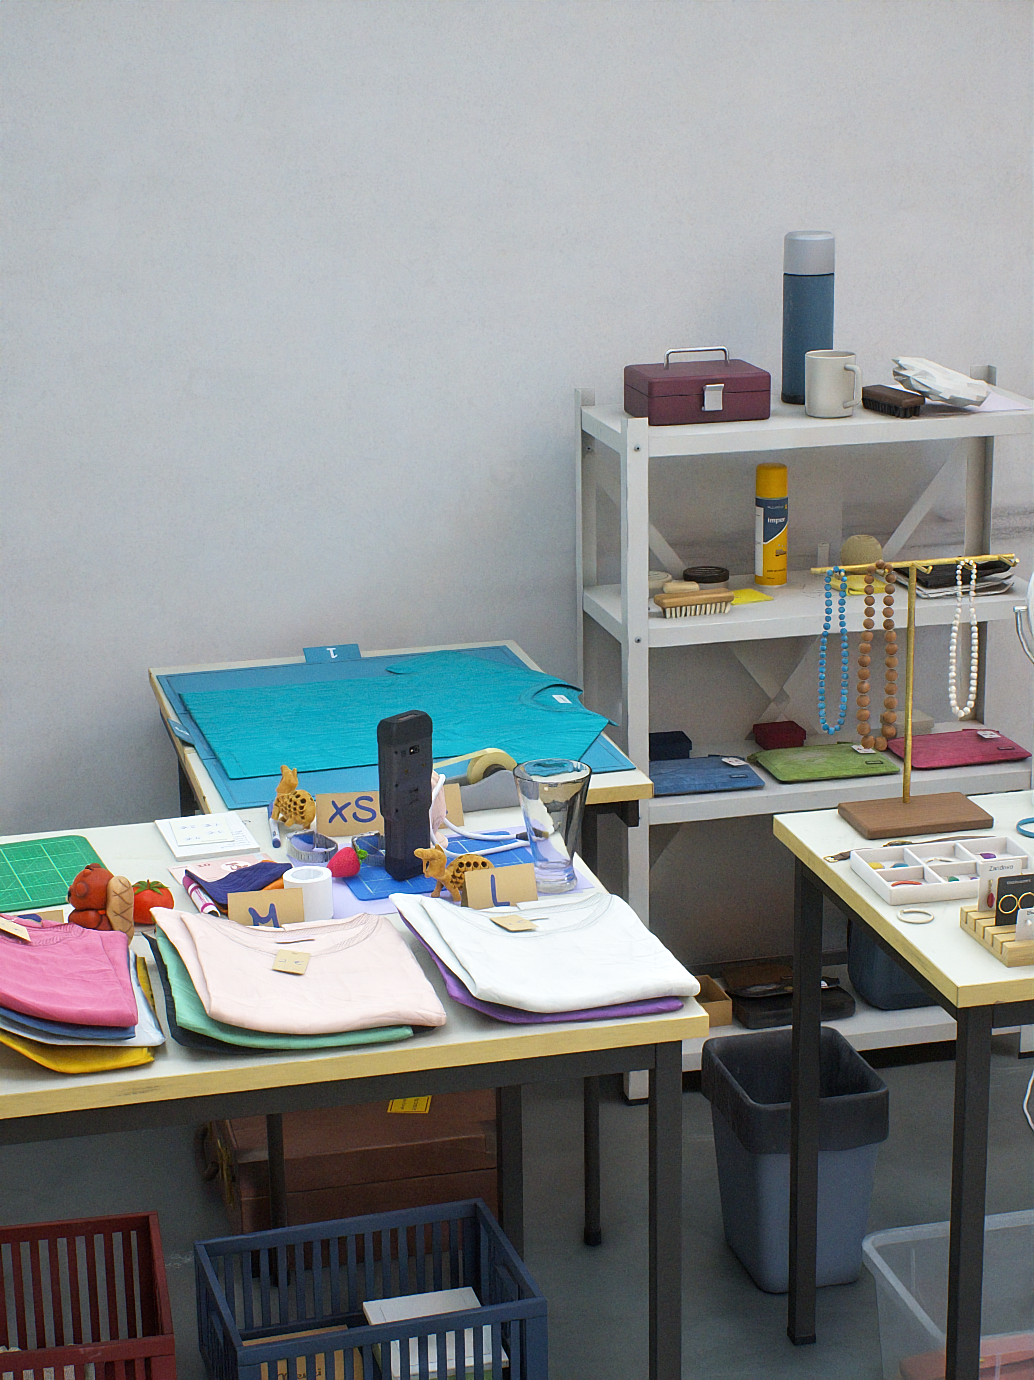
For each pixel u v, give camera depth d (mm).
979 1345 2980
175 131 4051
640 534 4021
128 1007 2656
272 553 4265
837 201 4339
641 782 3586
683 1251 3803
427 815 3162
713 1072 3721
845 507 4487
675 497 4408
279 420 4210
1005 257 4437
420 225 4182
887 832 3283
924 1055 4454
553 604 4405
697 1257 3786
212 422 4185
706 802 4170
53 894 3131
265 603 4284
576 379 4311
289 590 4288
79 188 4039
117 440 4156
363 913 2983
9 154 4000
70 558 4187
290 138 4096
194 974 2737
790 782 4254
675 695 4503
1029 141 4392
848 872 3172
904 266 4397
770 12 4227
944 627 4592
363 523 4289
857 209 4351
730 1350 3535
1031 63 4357
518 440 4315
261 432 4208
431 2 4093
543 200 4219
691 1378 3468
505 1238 3492
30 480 4139
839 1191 3642
